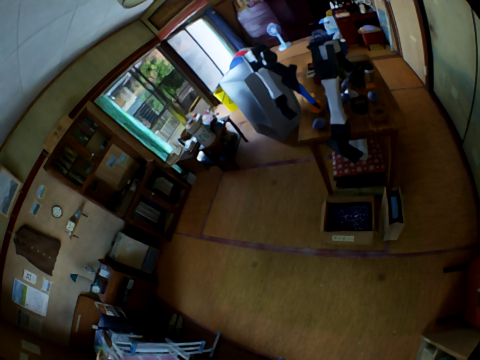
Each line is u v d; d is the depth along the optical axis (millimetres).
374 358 544
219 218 1997
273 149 2096
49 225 1359
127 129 2254
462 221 575
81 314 1356
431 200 835
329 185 1308
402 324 574
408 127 1193
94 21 1137
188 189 2535
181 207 2417
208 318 1384
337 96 606
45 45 707
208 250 1837
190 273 1794
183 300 1638
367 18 1696
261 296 1279
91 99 1803
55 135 1293
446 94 800
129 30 2107
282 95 1042
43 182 1347
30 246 1083
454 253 541
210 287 1571
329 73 560
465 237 511
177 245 2141
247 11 3461
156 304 1786
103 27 1460
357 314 817
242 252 1608
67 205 1572
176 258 2030
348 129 680
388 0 915
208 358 1125
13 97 715
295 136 2005
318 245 1262
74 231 1505
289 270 1283
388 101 731
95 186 1848
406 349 437
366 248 1029
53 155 1279
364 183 1275
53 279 1254
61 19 627
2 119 694
